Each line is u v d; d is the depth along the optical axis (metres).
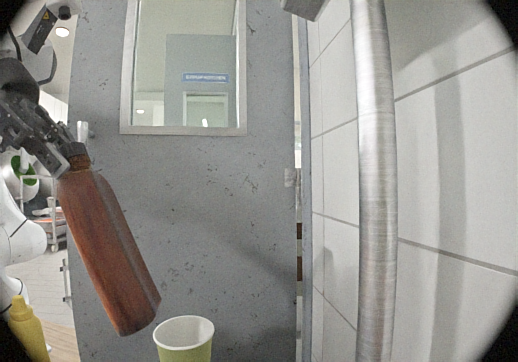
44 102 5.159
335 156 0.473
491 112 0.182
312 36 0.574
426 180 0.258
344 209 0.441
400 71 0.292
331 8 0.468
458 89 0.214
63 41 3.972
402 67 0.288
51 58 0.326
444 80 0.230
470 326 0.193
